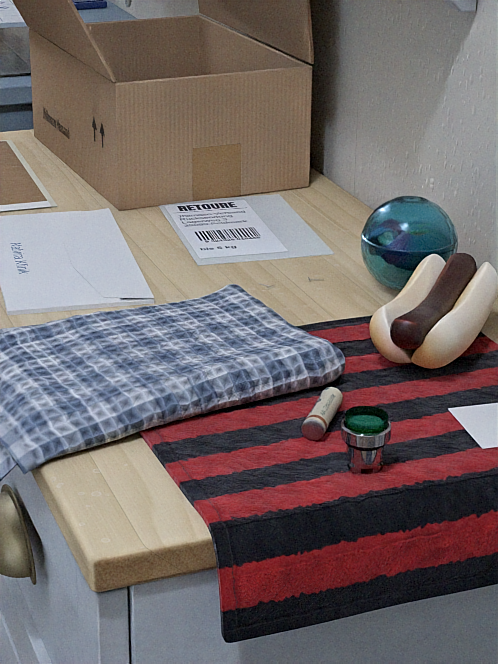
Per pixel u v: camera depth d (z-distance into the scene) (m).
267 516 0.783
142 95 1.245
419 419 0.893
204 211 1.273
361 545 0.796
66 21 1.248
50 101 1.424
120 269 1.129
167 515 0.790
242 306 1.004
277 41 1.358
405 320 0.910
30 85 1.546
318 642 0.832
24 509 0.989
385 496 0.806
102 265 1.137
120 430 0.860
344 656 0.844
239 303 1.009
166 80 1.249
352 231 1.234
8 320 1.043
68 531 0.791
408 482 0.818
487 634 0.880
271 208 1.286
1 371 0.920
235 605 0.775
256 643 0.816
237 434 0.872
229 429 0.878
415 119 1.199
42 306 1.059
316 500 0.798
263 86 1.290
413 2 1.175
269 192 1.333
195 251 1.177
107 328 0.963
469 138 1.118
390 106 1.240
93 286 1.095
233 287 1.033
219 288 1.106
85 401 0.872
